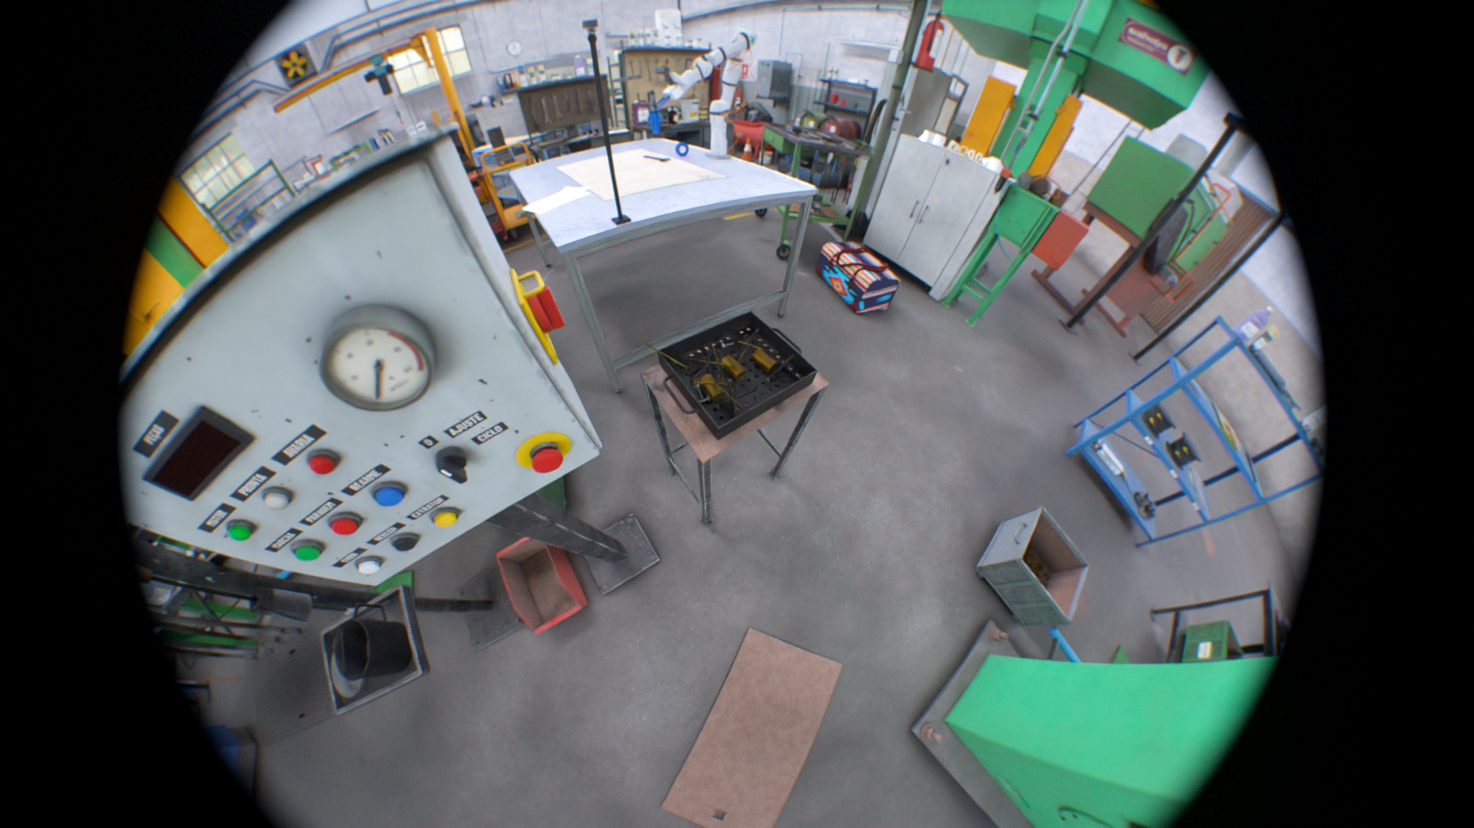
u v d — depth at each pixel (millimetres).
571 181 1282
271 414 100
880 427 1546
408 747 588
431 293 149
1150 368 2369
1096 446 1335
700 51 2303
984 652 908
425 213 115
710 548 1194
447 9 1830
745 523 1256
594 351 1764
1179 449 821
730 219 2913
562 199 1106
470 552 1095
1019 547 941
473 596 991
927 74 1641
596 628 997
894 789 660
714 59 958
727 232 2717
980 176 1456
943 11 988
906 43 1255
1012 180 1380
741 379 751
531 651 918
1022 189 1280
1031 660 692
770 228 2826
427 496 258
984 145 1561
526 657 903
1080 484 1367
